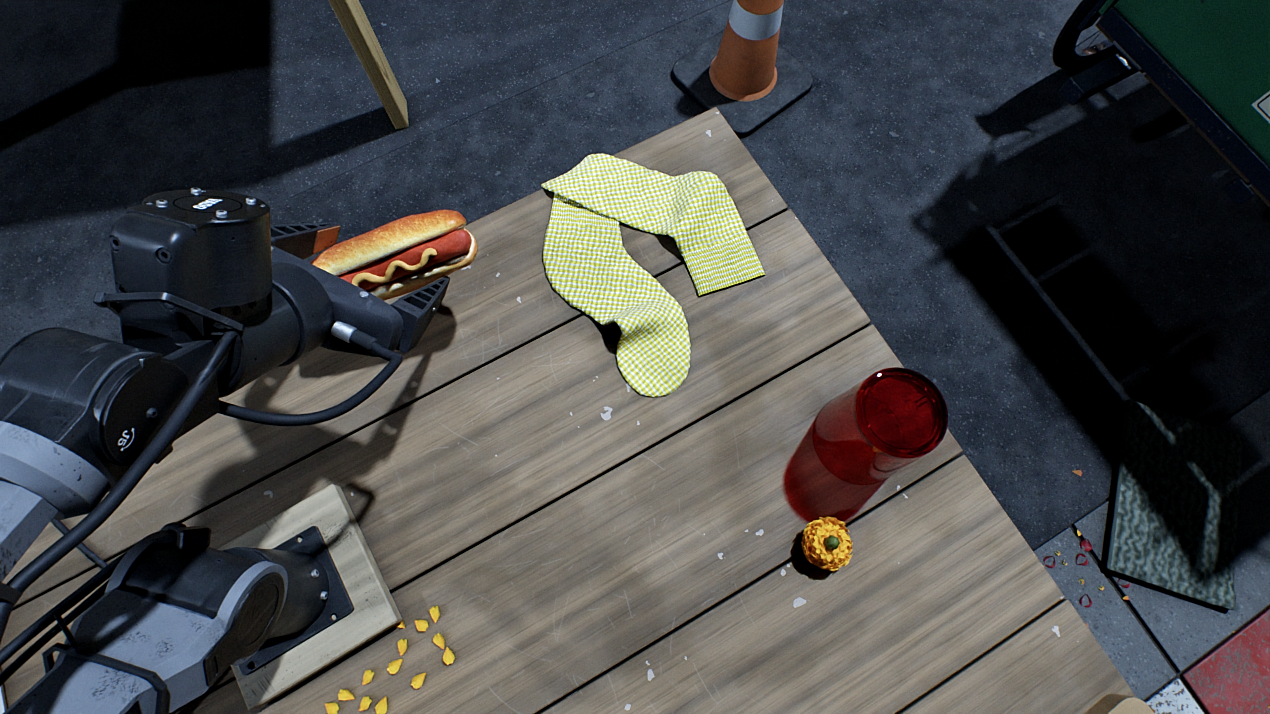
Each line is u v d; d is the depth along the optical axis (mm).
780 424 607
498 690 537
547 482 590
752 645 548
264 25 1728
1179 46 1097
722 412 610
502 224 670
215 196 365
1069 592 1295
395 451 598
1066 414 1408
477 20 1733
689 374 621
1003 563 569
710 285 646
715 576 566
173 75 1678
